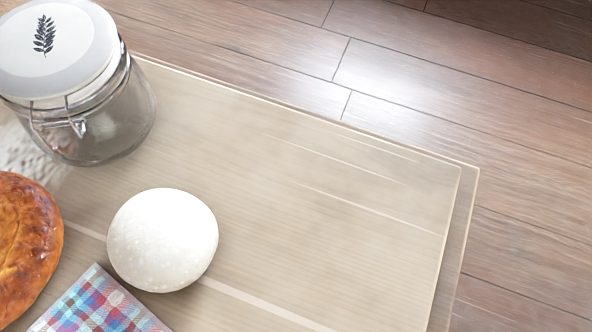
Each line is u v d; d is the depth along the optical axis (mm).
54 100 279
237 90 445
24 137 370
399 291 320
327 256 331
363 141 380
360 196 355
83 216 339
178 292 314
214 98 396
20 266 292
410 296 319
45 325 297
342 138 381
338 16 1517
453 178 366
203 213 313
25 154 362
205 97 396
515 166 1258
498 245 1143
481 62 1441
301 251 332
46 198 323
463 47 1470
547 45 1489
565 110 1360
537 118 1342
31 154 362
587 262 1129
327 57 1427
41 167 357
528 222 1177
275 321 307
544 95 1385
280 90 1357
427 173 367
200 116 386
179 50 1419
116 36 293
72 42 279
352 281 322
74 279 316
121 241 295
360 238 338
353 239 338
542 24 1537
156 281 290
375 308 314
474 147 1284
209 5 1520
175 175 358
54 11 291
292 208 348
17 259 294
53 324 298
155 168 361
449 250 373
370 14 1528
